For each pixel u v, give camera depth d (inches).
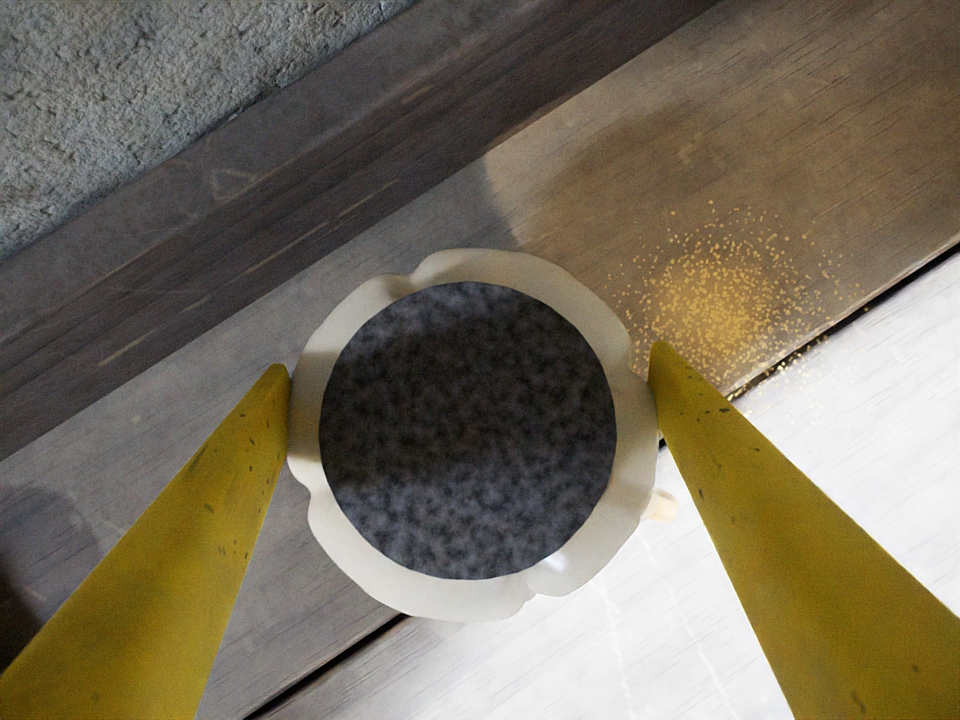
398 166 8.82
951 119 9.96
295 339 9.89
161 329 8.98
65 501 9.72
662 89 10.17
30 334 7.37
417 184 9.61
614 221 9.95
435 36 7.42
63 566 9.61
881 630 3.39
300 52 7.35
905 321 9.63
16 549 9.66
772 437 9.49
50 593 9.57
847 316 10.62
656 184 9.99
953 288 9.66
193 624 4.16
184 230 7.32
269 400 5.97
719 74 10.16
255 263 8.88
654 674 9.17
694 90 10.15
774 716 9.05
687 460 5.58
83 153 6.84
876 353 9.59
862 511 9.33
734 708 9.08
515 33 7.69
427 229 10.03
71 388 8.99
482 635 9.30
